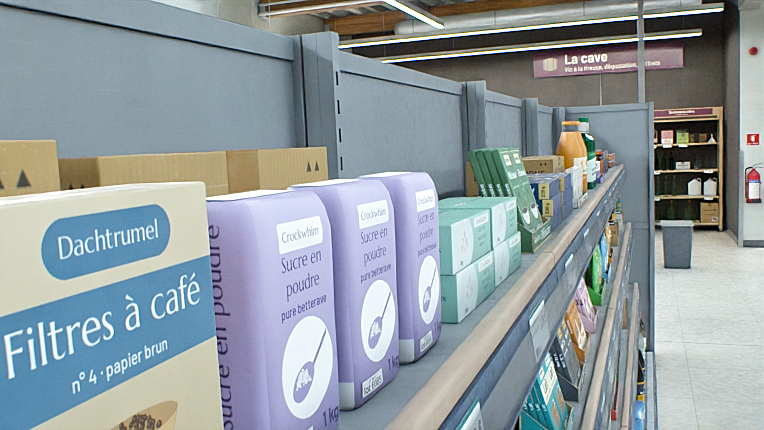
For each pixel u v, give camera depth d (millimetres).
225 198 420
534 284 928
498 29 8986
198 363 332
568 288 1231
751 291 6730
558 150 2352
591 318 2093
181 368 318
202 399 334
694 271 7838
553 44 10778
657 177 11208
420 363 630
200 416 332
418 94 1915
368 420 504
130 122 847
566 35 11677
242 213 396
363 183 543
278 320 410
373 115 1601
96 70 794
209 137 1001
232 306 403
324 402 463
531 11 9422
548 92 11892
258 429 406
